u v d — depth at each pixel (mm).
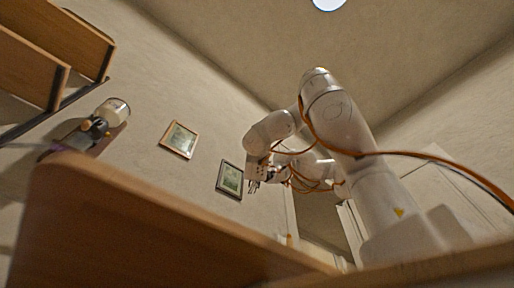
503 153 1652
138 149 989
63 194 254
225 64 2277
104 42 934
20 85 746
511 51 1991
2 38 652
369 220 295
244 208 1215
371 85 2418
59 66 693
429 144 2130
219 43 2148
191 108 1478
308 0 1922
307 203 3781
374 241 252
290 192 1636
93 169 236
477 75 2119
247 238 321
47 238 320
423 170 1858
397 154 266
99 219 287
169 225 295
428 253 125
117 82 1164
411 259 127
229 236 313
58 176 235
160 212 276
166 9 1968
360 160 355
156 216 282
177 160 1105
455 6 1946
